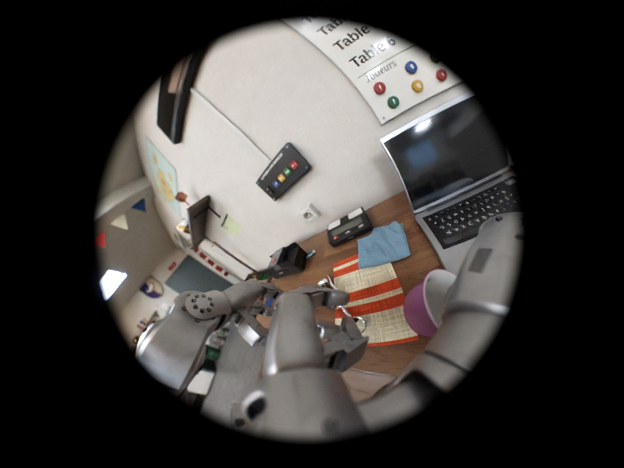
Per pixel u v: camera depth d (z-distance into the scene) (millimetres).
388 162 292
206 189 520
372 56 93
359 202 418
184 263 1801
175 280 1519
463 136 91
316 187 416
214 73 138
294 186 430
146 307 984
